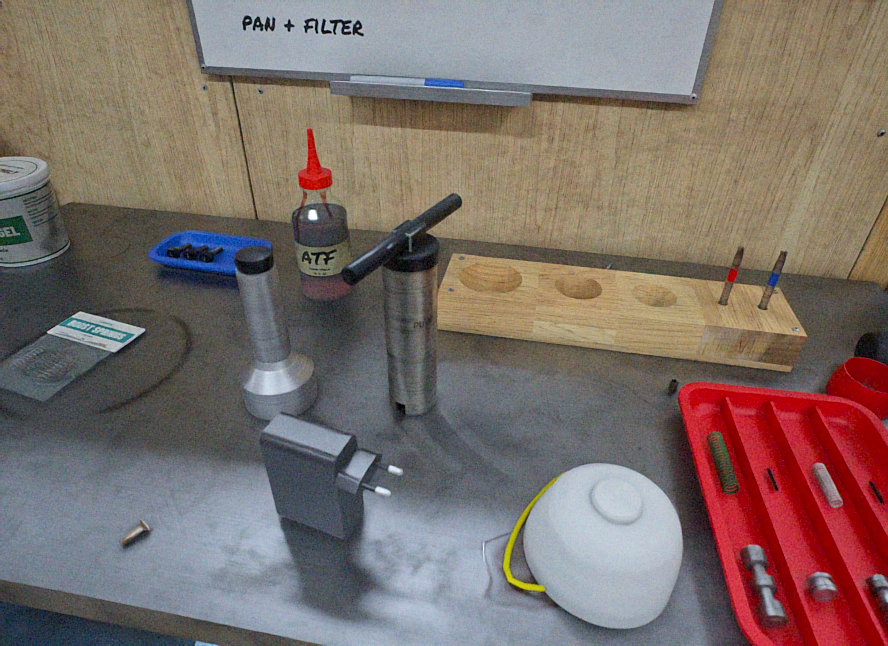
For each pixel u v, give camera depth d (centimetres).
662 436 48.9
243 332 60.1
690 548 40.0
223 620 35.1
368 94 66.5
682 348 57.2
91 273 69.6
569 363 57.0
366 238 78.8
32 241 69.6
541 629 35.1
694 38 60.4
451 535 40.5
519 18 62.3
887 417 51.2
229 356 56.7
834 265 73.2
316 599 36.4
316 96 72.7
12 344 57.6
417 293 43.1
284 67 69.9
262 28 67.7
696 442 45.4
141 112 78.3
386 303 44.7
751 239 73.2
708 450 47.4
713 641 34.7
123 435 47.6
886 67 60.1
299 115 74.6
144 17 70.8
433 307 45.0
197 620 35.3
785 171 67.8
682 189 71.2
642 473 45.5
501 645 34.3
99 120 80.1
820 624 35.5
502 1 61.7
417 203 78.8
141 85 76.0
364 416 50.2
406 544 39.8
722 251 74.9
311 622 35.1
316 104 73.3
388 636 34.6
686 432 46.8
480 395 52.8
